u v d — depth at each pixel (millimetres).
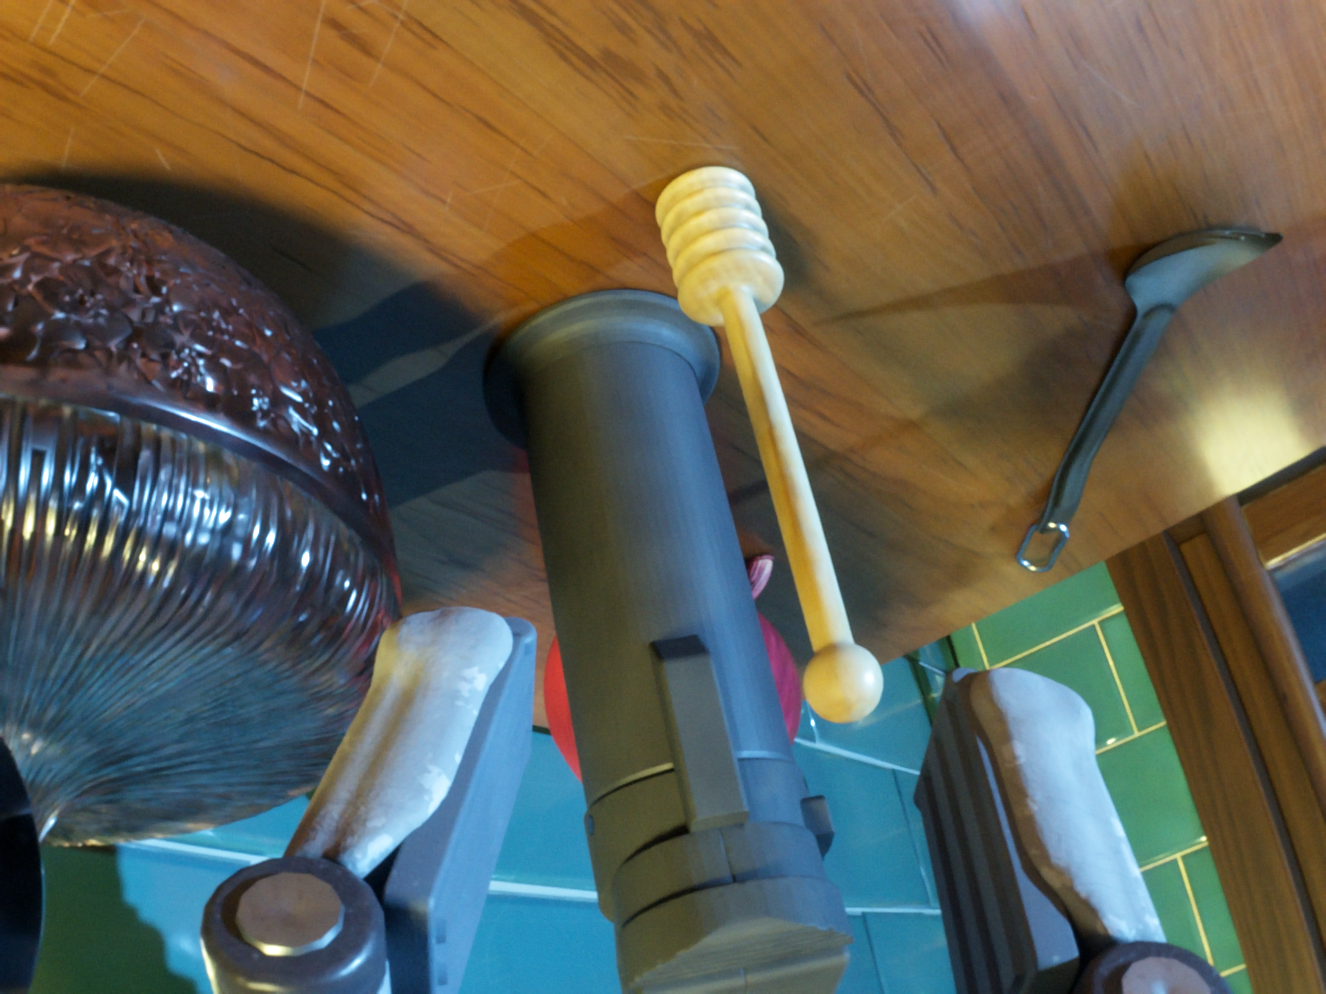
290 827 347
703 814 186
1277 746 849
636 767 202
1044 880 77
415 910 72
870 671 171
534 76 196
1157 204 256
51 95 175
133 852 296
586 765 213
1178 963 68
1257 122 236
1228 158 245
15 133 179
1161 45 213
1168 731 835
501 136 206
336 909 68
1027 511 382
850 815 668
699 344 264
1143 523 412
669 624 214
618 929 198
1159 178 248
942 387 306
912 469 341
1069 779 87
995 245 259
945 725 99
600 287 247
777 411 199
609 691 211
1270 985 715
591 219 229
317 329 240
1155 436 355
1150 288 282
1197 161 245
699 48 198
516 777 100
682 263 216
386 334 246
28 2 158
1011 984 72
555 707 334
